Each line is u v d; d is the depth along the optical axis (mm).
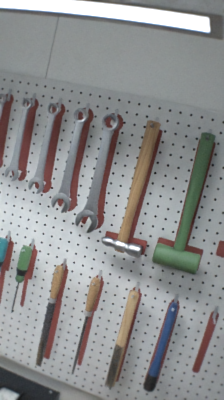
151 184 901
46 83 951
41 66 971
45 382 1080
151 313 937
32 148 983
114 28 904
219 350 896
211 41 841
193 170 829
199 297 897
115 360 940
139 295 940
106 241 894
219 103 853
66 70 952
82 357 1009
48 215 990
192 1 460
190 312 907
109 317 972
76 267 983
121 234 885
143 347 954
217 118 839
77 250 977
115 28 903
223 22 488
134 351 962
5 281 1054
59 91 943
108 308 970
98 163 893
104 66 922
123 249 883
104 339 984
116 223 938
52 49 957
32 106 970
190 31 551
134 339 959
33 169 988
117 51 908
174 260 840
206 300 892
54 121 955
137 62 897
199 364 914
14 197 1015
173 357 933
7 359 1111
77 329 1004
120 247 883
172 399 947
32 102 966
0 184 1023
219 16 456
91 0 508
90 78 936
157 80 888
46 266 1009
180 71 870
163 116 875
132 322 954
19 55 986
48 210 989
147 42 884
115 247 888
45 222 995
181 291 908
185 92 873
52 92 949
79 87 927
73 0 523
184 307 910
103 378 999
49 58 963
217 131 843
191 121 857
